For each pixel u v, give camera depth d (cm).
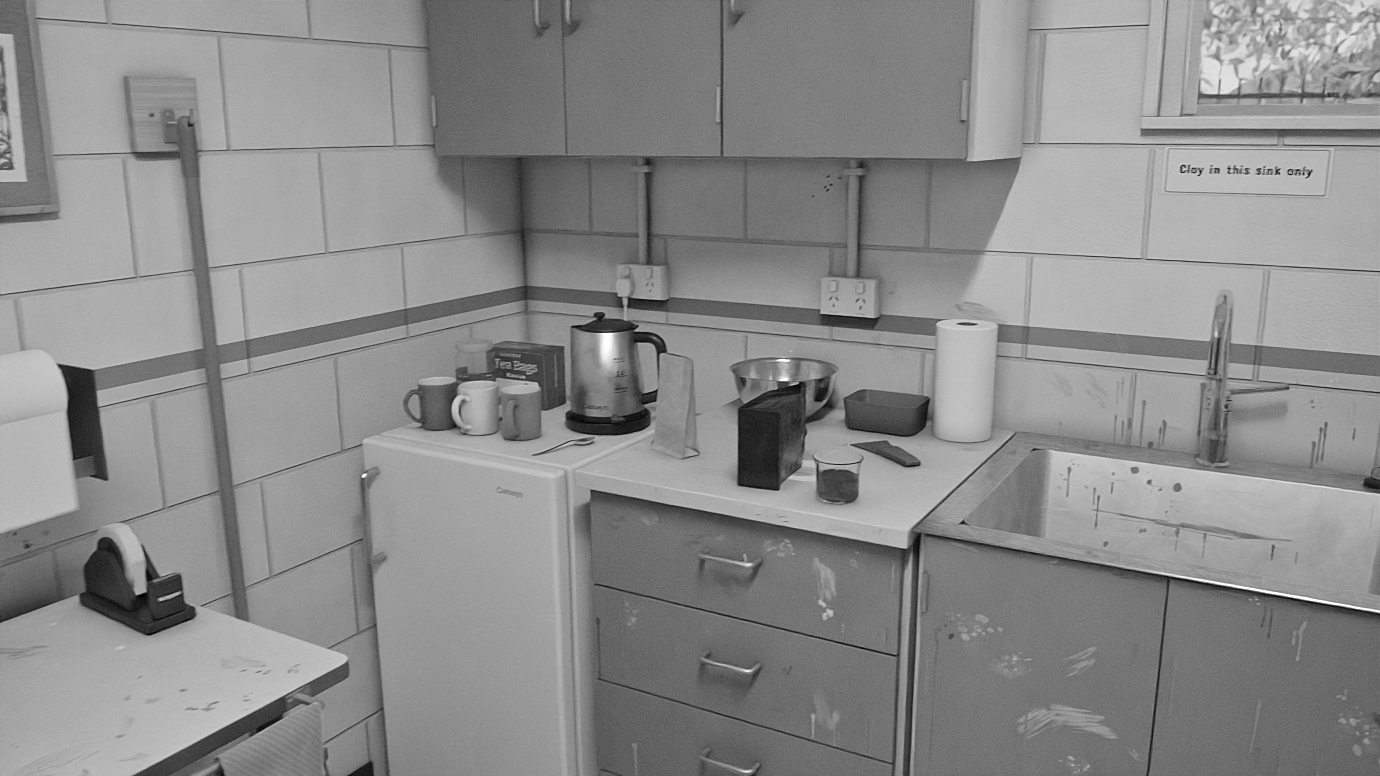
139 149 174.5
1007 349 209.6
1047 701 156.1
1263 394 188.4
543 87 210.3
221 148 189.6
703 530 180.6
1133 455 195.1
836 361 228.3
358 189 217.4
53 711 137.4
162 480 186.7
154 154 178.8
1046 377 206.9
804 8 180.8
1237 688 142.4
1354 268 177.6
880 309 220.9
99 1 167.9
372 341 225.0
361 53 214.1
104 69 169.9
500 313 259.0
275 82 197.6
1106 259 197.1
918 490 177.3
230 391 196.7
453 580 211.4
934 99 173.0
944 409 204.5
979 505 170.5
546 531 196.7
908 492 176.4
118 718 135.8
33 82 159.5
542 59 209.1
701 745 190.0
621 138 203.7
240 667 149.0
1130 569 145.5
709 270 239.3
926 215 212.4
